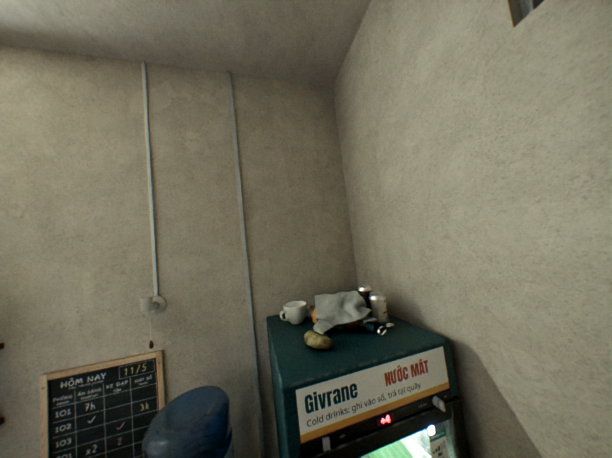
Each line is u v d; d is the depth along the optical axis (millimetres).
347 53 1031
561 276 380
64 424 755
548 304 400
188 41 897
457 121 537
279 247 1046
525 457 459
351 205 1134
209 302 935
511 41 418
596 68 322
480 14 466
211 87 1039
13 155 805
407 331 628
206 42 909
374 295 719
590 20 324
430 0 579
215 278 952
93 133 883
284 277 1037
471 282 539
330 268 1108
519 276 440
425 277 684
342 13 855
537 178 399
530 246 418
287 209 1078
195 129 997
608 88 314
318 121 1182
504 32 428
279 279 1030
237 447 905
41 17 761
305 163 1133
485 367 525
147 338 859
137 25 819
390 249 845
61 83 871
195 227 952
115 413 797
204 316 924
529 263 422
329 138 1190
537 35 382
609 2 306
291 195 1092
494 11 441
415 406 503
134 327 851
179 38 882
